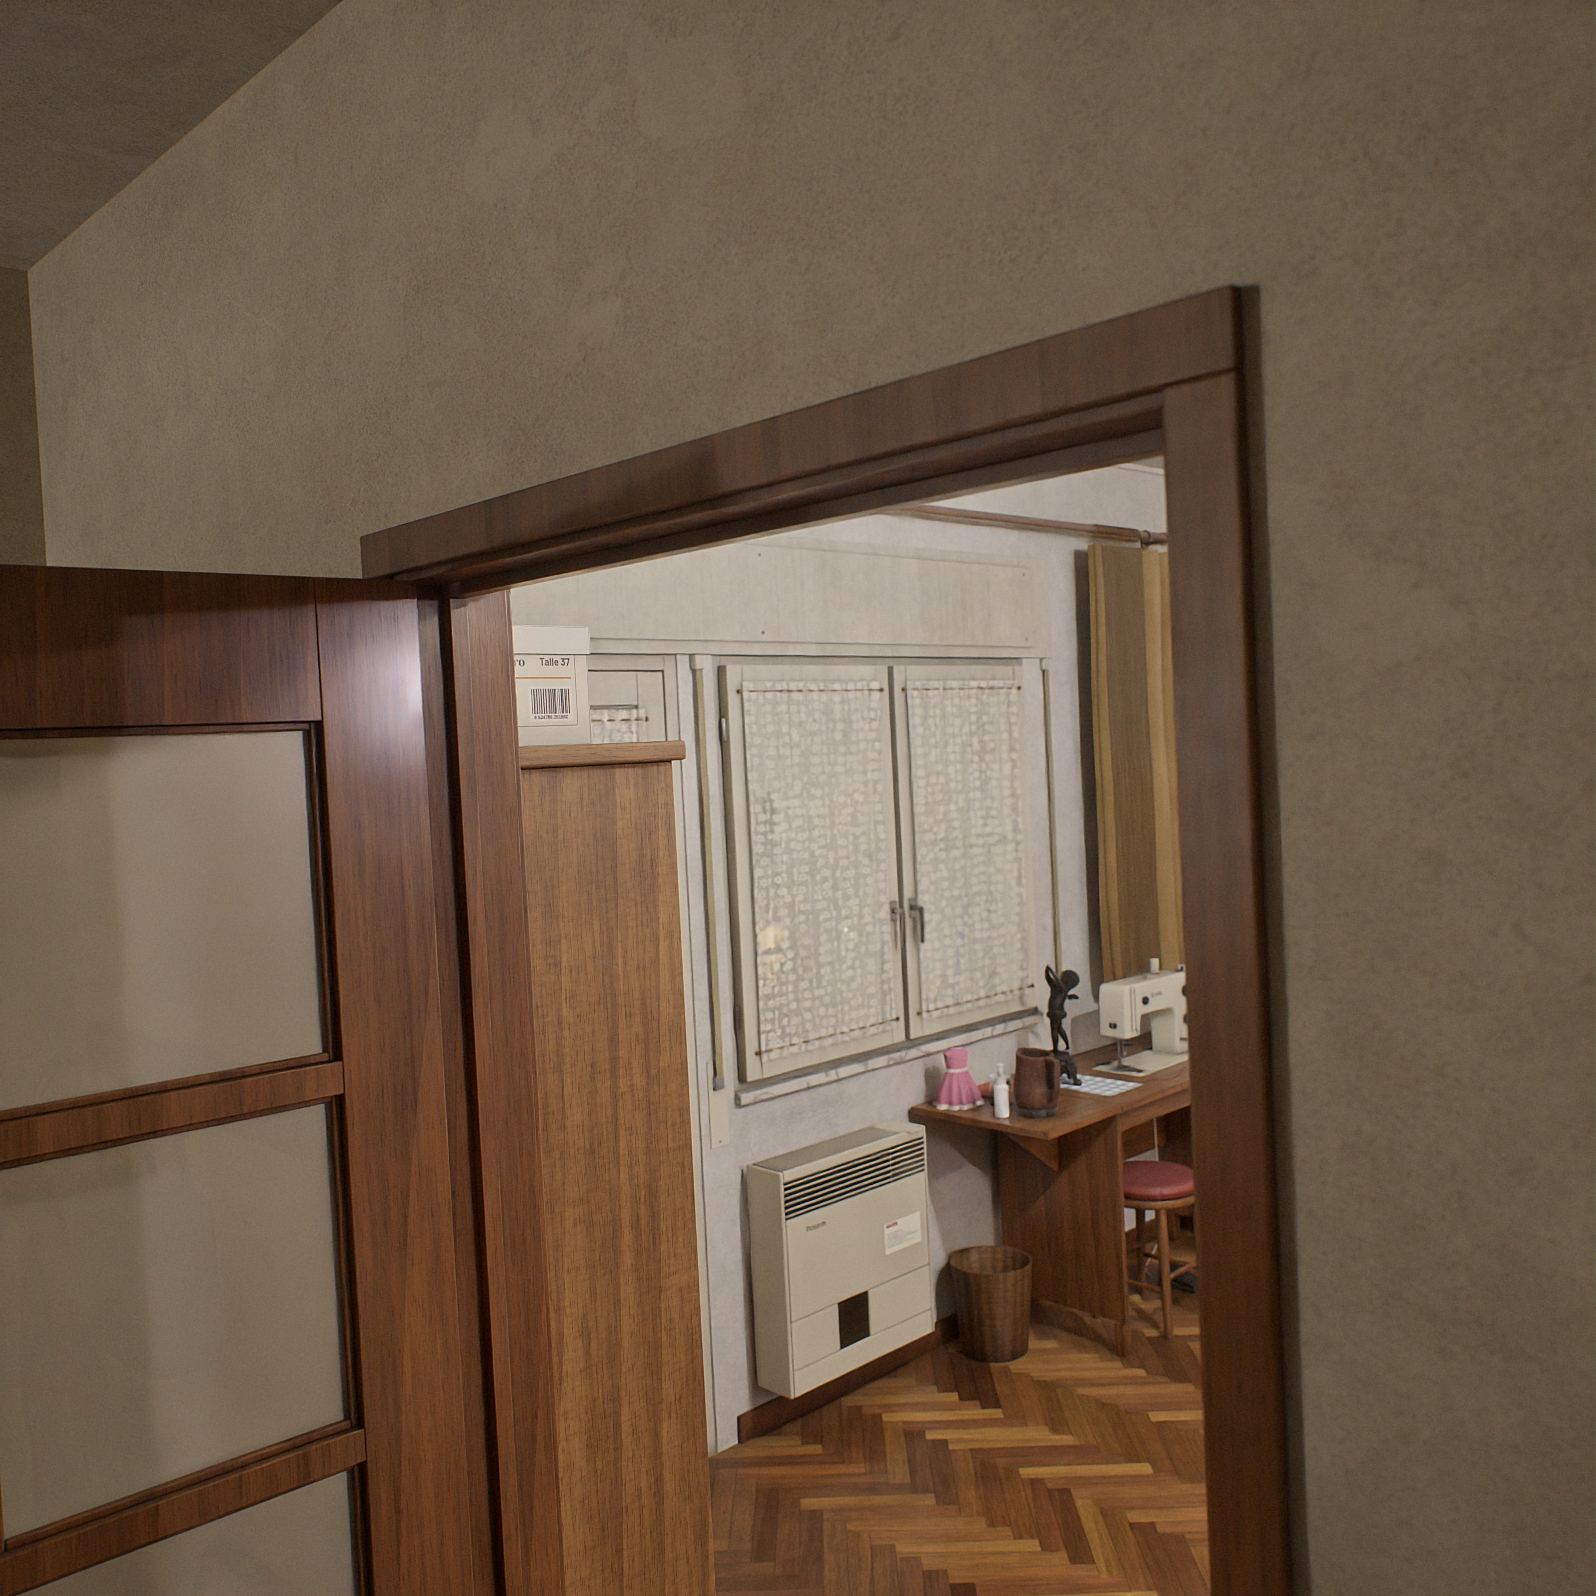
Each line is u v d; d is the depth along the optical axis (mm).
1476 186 683
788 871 3991
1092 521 5070
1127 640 4923
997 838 4628
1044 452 921
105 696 1195
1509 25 668
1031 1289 4532
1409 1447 741
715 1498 3599
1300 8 739
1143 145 807
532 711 1785
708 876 3810
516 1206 1502
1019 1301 4297
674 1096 1820
